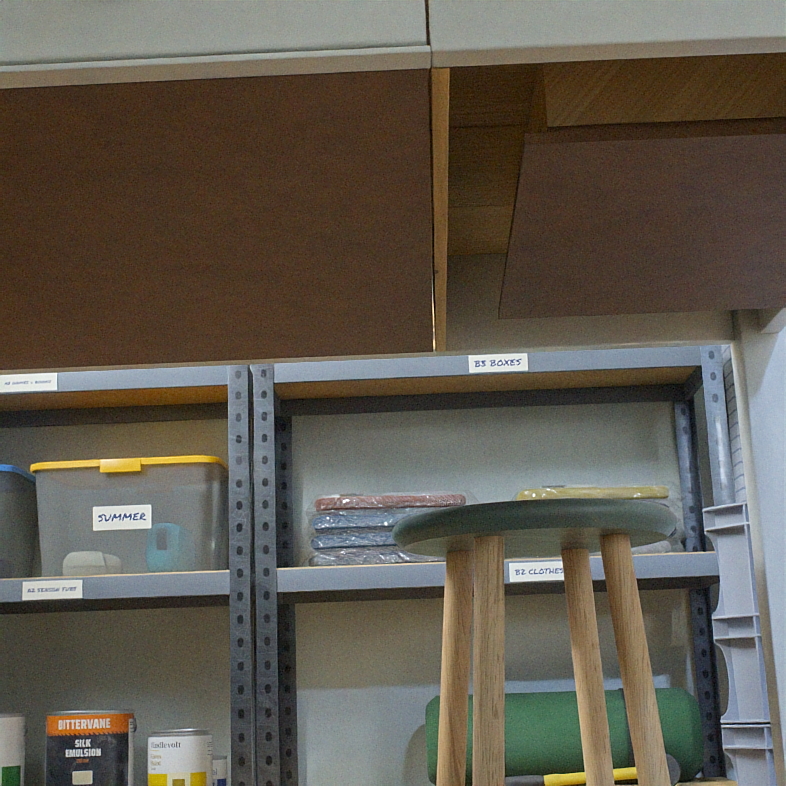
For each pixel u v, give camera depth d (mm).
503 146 1089
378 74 732
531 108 961
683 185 910
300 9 716
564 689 2460
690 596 2469
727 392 2461
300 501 2554
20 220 931
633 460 2552
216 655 2493
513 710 2285
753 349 1303
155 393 2474
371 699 2467
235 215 937
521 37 708
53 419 2570
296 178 874
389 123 795
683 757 2249
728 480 2227
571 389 2552
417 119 791
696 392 2578
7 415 2574
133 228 955
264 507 2240
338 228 970
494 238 1309
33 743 2467
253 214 936
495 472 2555
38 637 2511
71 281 1069
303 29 713
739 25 706
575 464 2553
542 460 2557
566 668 2468
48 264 1026
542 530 1191
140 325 1200
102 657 2499
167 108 764
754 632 1428
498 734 1167
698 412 2569
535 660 2473
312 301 1147
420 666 2477
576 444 2562
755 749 1407
